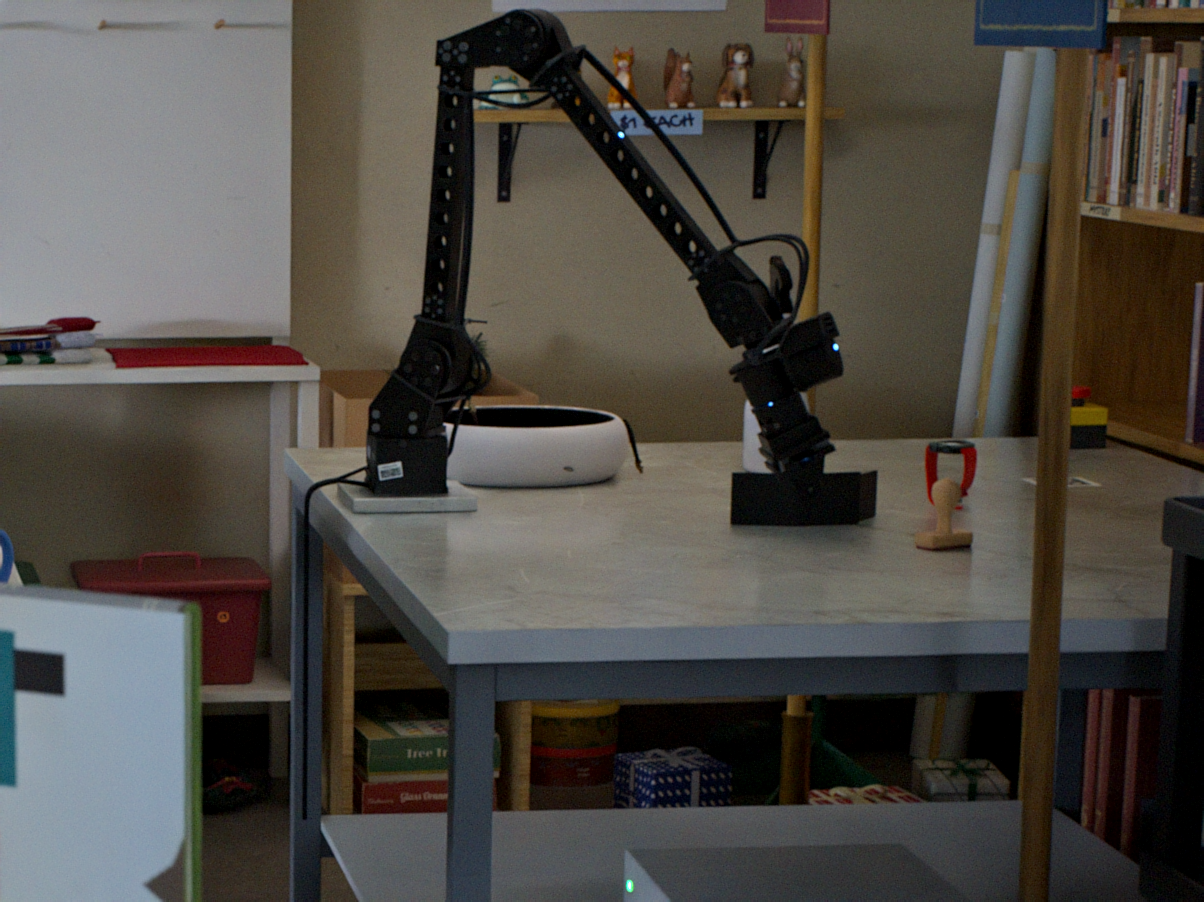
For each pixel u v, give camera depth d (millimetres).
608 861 4421
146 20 5642
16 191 5681
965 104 5904
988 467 4348
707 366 5957
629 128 5689
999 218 5870
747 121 5868
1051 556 2968
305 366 5471
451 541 3761
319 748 4619
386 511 3973
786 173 5896
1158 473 4282
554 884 4305
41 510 5885
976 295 5911
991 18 2976
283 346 5740
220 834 5544
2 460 5858
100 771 1209
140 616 1187
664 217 3821
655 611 3315
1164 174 4630
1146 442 4651
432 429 3999
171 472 5895
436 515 3956
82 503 5890
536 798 5792
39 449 5861
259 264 5753
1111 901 4216
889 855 3748
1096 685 3289
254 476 5913
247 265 5751
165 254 5732
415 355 3960
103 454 5875
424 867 4393
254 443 5900
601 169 5859
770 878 3650
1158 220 4594
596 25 5803
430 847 4498
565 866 4396
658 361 5946
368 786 5581
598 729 5851
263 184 5724
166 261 5735
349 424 5387
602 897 4241
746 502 3860
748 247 5918
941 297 5976
